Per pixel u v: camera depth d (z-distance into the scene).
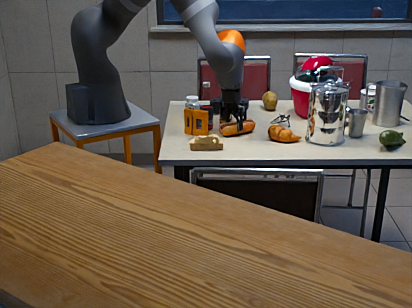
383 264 0.965
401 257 0.985
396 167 2.072
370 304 0.866
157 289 0.905
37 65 3.562
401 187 3.538
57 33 3.473
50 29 3.463
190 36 3.474
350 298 0.880
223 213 1.136
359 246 1.019
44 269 0.960
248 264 0.969
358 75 2.962
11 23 3.449
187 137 2.208
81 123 2.324
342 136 2.121
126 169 1.339
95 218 1.121
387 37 3.465
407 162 2.005
